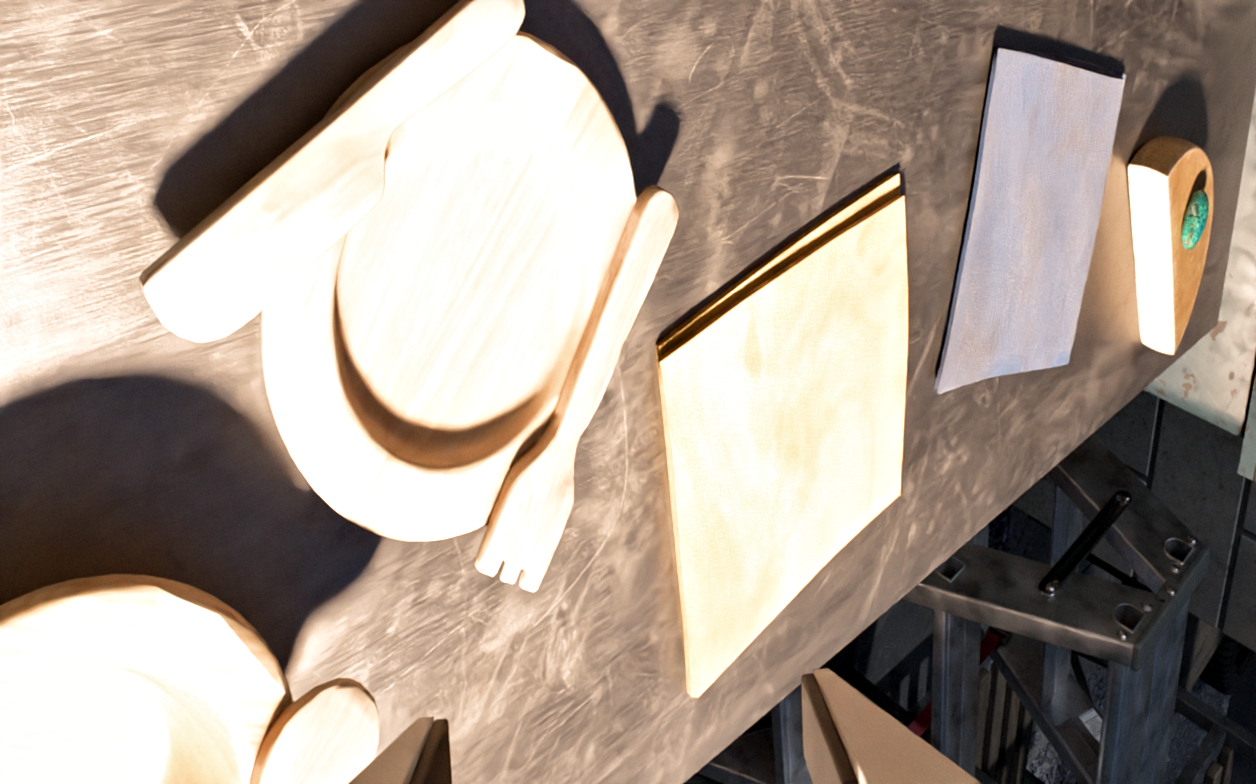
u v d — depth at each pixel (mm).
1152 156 692
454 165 329
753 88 424
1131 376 791
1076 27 604
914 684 2553
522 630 401
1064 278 654
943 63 516
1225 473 2121
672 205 382
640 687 460
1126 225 720
